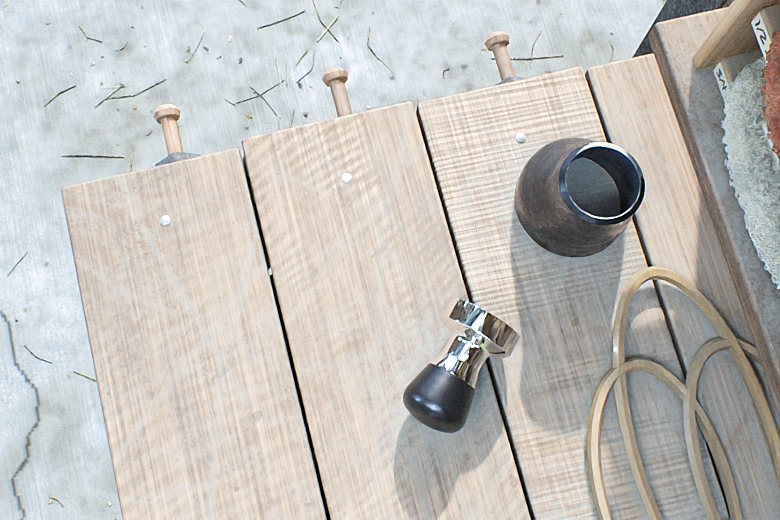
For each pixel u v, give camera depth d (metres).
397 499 0.744
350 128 0.816
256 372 0.763
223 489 0.740
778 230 0.626
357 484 0.745
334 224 0.795
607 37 1.805
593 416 0.753
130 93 1.734
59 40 1.752
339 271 0.786
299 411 0.758
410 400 0.724
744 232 0.661
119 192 0.794
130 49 1.754
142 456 0.743
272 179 0.802
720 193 0.667
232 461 0.746
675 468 0.760
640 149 0.824
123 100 1.730
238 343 0.768
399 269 0.788
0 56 1.740
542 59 1.787
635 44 1.804
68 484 1.565
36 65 1.739
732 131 0.647
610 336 0.783
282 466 0.746
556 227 0.751
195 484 0.740
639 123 0.830
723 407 0.773
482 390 0.767
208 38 1.767
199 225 0.790
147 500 0.736
